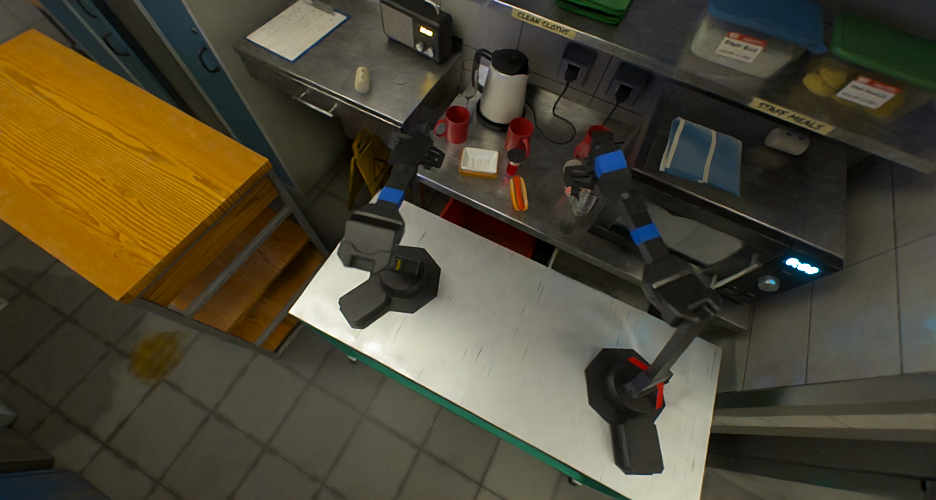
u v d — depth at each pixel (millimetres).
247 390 1673
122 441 1555
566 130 1303
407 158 778
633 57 809
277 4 1427
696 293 657
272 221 1250
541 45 1188
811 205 856
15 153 1017
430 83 1251
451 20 1189
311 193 2161
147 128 1084
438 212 2160
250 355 1741
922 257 743
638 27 839
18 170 994
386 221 670
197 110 1927
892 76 667
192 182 1012
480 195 1155
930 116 766
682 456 912
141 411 1609
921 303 705
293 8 1375
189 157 1049
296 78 1242
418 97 1218
